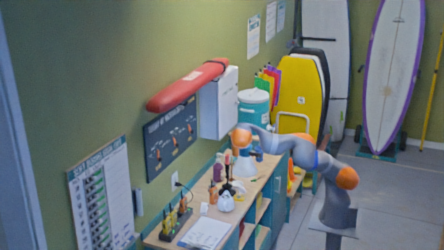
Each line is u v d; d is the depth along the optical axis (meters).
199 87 2.841
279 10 4.709
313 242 4.154
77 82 2.050
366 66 5.399
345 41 5.316
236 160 3.684
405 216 4.508
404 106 5.341
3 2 1.637
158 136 2.762
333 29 5.325
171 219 2.824
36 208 1.921
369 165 5.430
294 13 5.055
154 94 2.679
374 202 4.728
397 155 5.652
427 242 4.154
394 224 4.392
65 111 2.008
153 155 2.742
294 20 5.079
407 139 5.900
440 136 5.739
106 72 2.230
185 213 2.965
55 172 2.011
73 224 2.171
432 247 4.093
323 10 5.299
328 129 5.929
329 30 5.352
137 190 2.626
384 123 5.457
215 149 3.694
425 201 4.742
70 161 2.090
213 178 3.406
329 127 5.907
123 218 2.548
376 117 5.476
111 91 2.291
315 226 3.191
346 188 3.036
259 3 4.122
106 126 2.297
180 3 2.797
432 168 5.356
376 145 5.555
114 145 2.358
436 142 5.777
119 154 2.412
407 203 4.710
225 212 3.052
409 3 5.024
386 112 5.415
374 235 4.242
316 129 4.622
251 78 4.245
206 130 3.334
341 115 5.716
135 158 2.596
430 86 5.568
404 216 4.508
